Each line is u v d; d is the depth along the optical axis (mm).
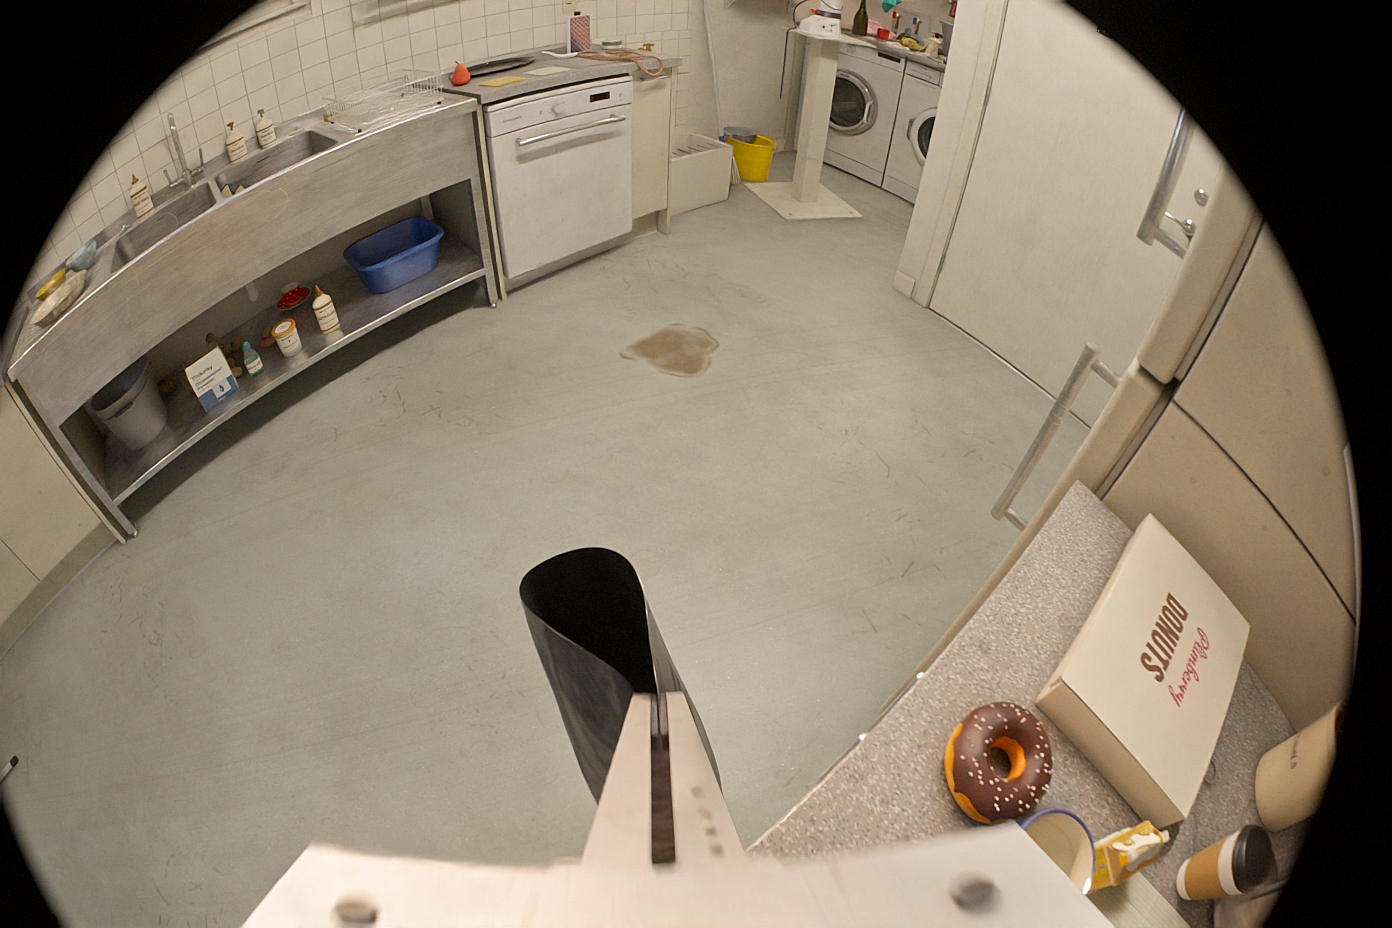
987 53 1336
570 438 1882
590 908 68
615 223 2317
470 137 1629
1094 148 1306
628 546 1678
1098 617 486
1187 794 387
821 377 2068
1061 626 540
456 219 2169
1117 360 1761
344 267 2161
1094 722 440
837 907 66
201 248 1243
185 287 1286
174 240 1149
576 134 1864
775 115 3081
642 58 1756
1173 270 1349
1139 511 606
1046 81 1258
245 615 1530
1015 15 1132
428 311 2266
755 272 2430
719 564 1655
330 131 1485
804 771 1366
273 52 1236
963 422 1989
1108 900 390
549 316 2225
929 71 2268
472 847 1252
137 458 1608
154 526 1695
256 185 1236
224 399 1737
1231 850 317
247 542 1664
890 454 1886
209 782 1263
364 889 68
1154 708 435
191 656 1450
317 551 1651
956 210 1945
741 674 1493
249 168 1490
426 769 1342
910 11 2417
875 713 1440
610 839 106
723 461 1844
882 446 1903
